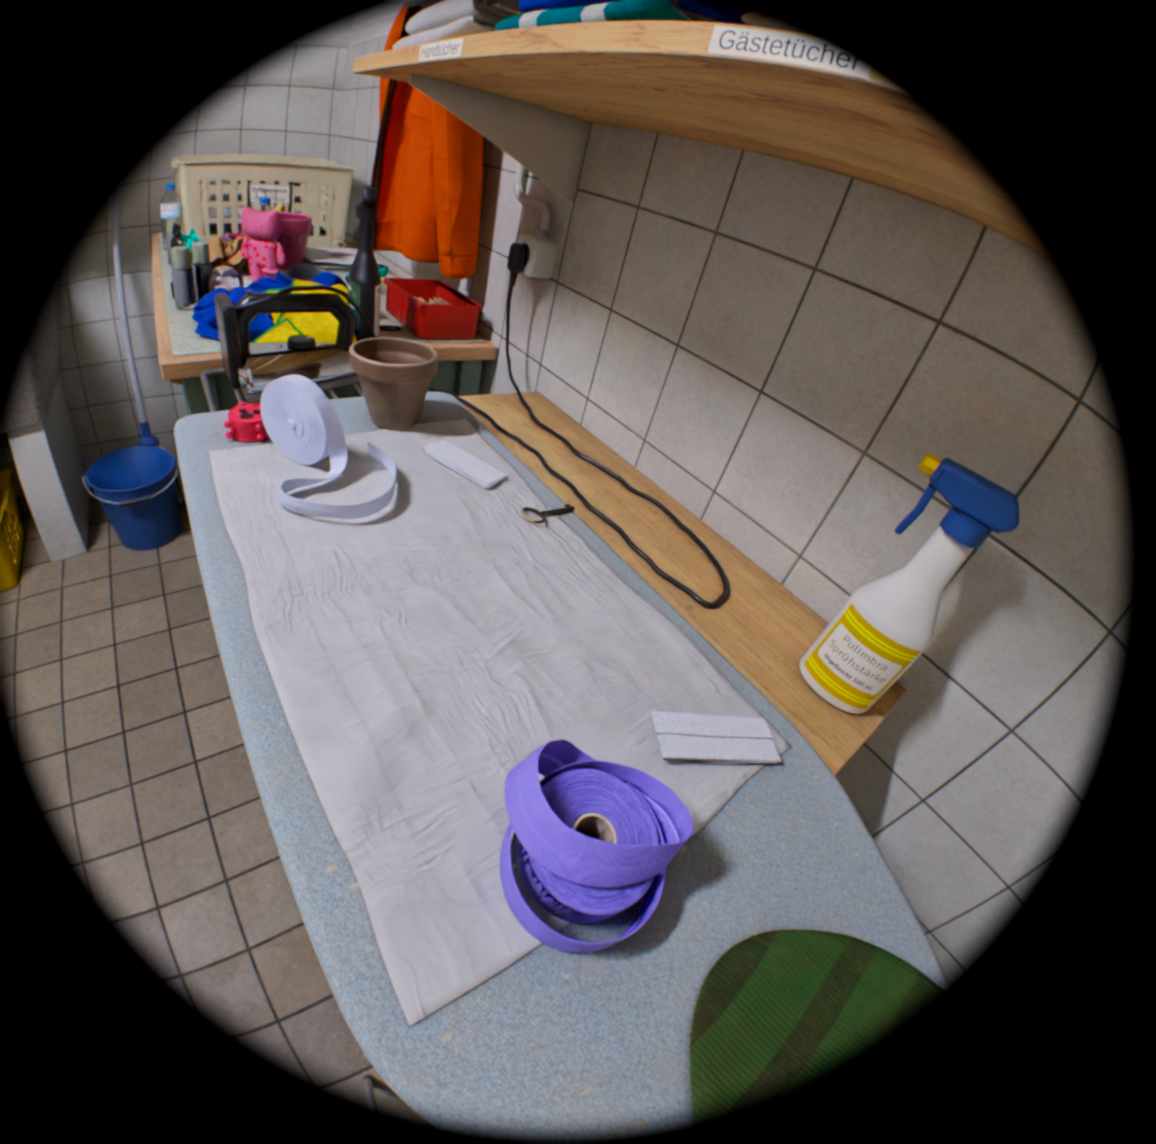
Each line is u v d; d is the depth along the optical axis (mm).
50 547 1347
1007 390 409
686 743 387
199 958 795
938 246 421
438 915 271
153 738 1094
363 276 821
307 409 523
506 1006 244
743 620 573
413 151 905
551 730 383
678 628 502
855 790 630
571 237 806
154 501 1433
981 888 505
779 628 576
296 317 798
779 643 556
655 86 345
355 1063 740
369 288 833
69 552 1398
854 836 365
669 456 758
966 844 518
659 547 648
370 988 236
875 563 552
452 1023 232
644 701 424
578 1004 251
